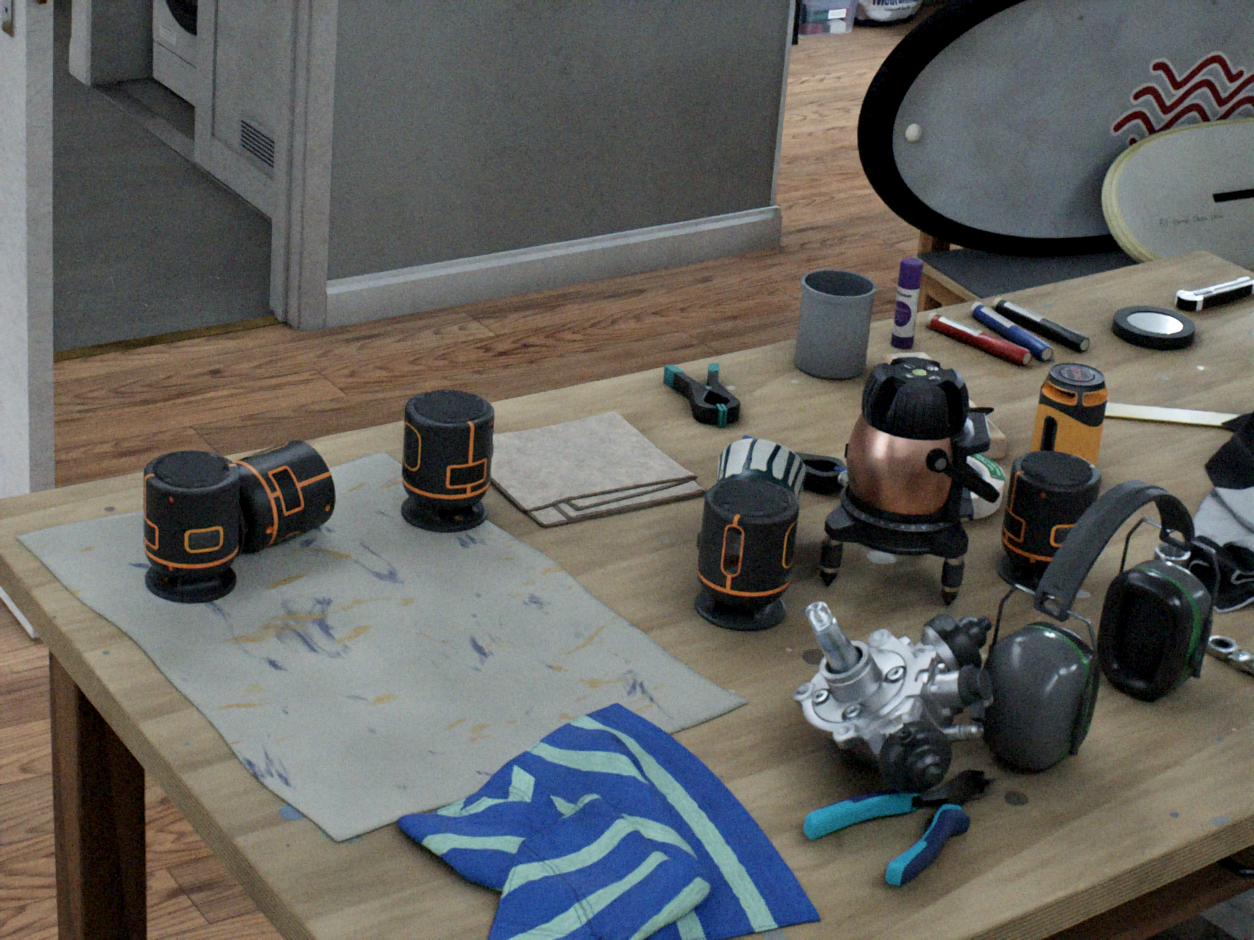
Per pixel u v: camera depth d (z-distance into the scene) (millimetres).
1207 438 2394
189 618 1923
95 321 4617
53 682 2108
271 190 5189
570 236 4962
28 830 3001
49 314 3316
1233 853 1852
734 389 2444
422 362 4548
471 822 1659
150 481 1928
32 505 2089
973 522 2186
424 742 1773
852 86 6504
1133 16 4276
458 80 4695
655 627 1967
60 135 5658
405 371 4502
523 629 1948
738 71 5086
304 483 2035
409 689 1845
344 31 4519
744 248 5221
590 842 1650
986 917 1599
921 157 4142
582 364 4592
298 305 4638
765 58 5118
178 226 5142
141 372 4407
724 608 1995
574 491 2181
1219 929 2325
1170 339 2610
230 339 4585
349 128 4587
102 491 2127
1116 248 4398
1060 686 1739
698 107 5054
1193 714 1873
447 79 4680
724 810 1710
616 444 2283
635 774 1712
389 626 1937
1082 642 1771
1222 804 1746
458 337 4676
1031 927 1617
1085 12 4224
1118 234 4216
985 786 1738
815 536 2142
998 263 4310
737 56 5073
